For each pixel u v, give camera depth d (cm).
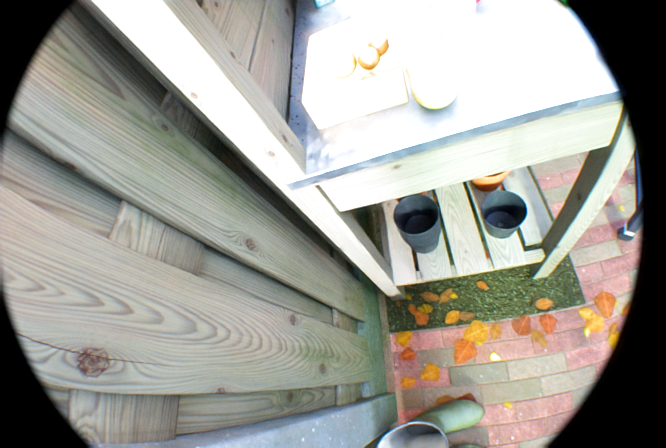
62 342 18.8
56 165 23.9
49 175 23.1
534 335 88.5
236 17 41.7
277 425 38.8
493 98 34.9
